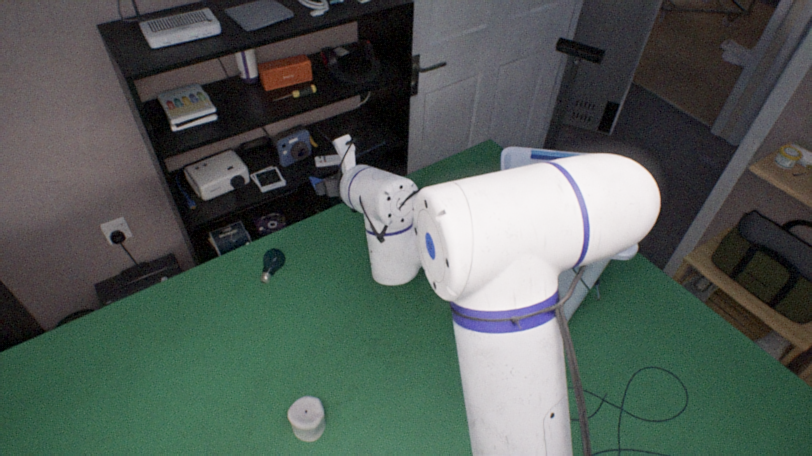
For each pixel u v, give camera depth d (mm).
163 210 2068
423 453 1090
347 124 2125
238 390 1176
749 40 4415
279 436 1107
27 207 1749
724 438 1125
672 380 1219
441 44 1986
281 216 2195
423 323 1313
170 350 1241
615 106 3215
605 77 3130
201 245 2091
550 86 2606
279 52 1921
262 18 1526
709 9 4435
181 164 1984
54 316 2088
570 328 1313
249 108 1679
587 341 1288
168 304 1333
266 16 1536
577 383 539
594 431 1131
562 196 507
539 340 523
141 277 2057
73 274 2017
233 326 1293
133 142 1820
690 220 2863
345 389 1185
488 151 1804
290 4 1625
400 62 1846
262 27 1512
